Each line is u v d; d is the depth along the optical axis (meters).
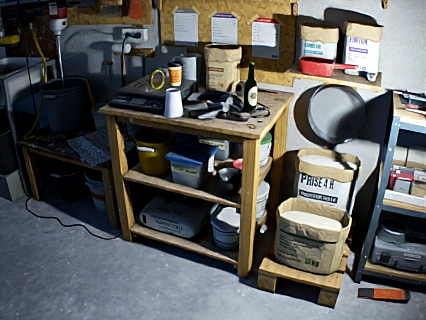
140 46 2.291
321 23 1.797
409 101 1.558
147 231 2.127
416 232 1.818
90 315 1.696
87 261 2.038
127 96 1.841
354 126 1.950
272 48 1.950
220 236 1.957
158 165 1.951
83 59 2.519
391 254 1.738
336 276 1.720
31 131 2.458
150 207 2.124
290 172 2.229
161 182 1.926
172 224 2.053
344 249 1.889
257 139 1.585
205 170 1.860
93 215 2.424
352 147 2.003
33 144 2.318
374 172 2.003
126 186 2.044
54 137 2.406
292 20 1.841
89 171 2.474
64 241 2.183
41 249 2.107
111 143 1.922
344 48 1.687
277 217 1.747
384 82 1.783
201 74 2.189
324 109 1.907
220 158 2.115
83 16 2.326
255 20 1.921
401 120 1.438
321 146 2.079
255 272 1.972
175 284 1.901
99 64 2.479
